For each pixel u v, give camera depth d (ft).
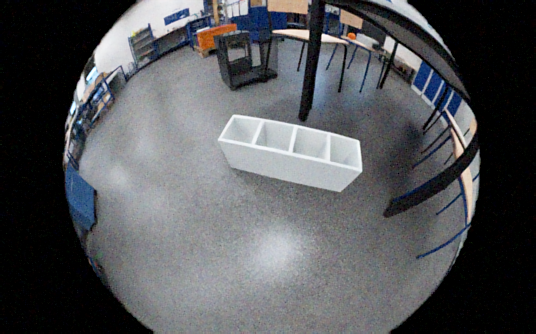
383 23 0.958
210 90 3.413
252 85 3.418
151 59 8.919
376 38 6.156
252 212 1.825
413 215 1.570
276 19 5.085
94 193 1.525
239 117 1.814
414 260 1.071
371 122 2.753
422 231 1.338
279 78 3.619
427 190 0.842
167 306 0.813
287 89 3.290
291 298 1.178
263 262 1.474
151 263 1.234
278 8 1.758
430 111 3.857
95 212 1.330
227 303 1.104
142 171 2.122
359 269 1.300
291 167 1.707
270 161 1.715
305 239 1.624
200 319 0.834
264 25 5.196
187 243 1.540
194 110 2.972
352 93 3.370
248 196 1.941
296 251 1.545
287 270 1.411
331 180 1.723
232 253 1.526
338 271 1.339
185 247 1.504
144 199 1.822
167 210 1.770
